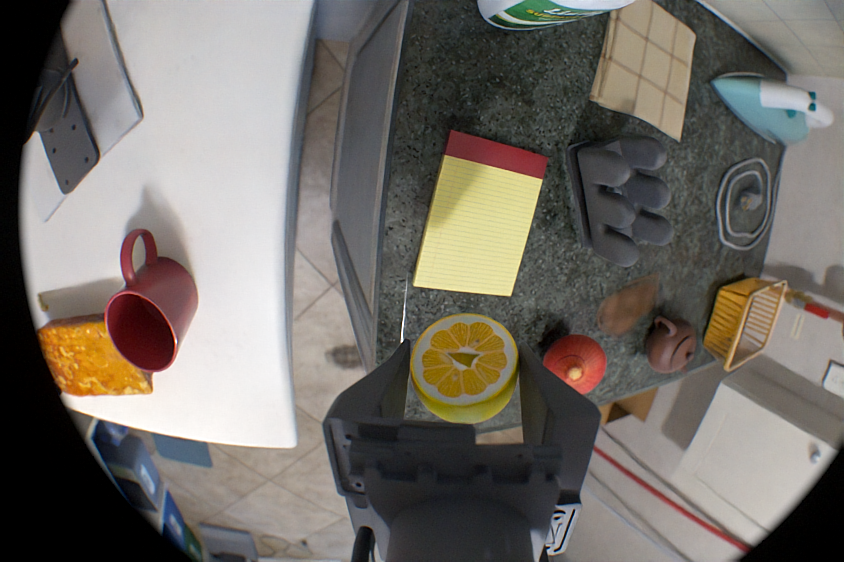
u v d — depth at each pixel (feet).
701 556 2.632
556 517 0.482
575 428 0.474
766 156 1.862
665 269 1.637
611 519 4.279
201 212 1.109
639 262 1.558
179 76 0.991
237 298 1.203
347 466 0.461
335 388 4.364
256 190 1.170
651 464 3.962
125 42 0.871
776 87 1.331
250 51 1.070
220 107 1.071
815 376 2.280
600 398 1.668
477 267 1.252
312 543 4.729
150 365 0.850
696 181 1.612
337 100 3.783
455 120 1.161
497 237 1.257
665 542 3.244
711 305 1.877
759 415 2.372
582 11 0.895
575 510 0.473
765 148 1.844
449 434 0.447
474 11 1.111
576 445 0.478
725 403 2.761
